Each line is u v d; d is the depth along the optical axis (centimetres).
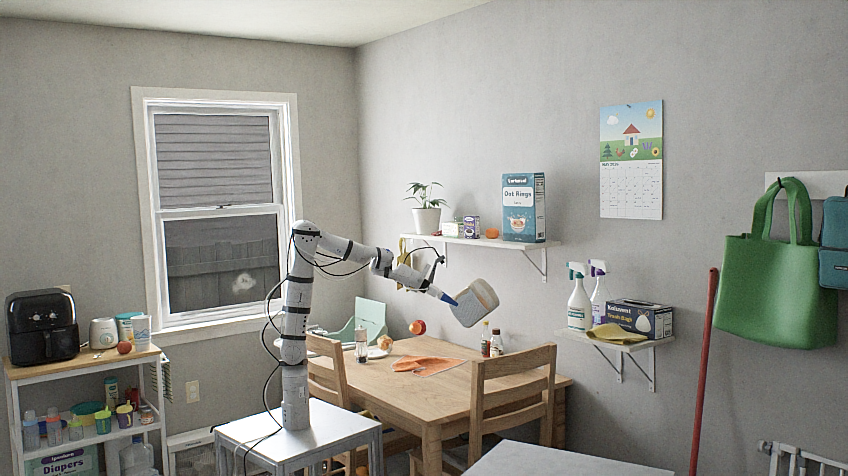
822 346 198.0
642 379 261.8
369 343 373.8
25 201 320.4
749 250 212.5
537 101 294.4
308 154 402.6
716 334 235.0
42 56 321.1
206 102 368.0
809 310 195.1
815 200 205.0
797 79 206.3
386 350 334.2
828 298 198.4
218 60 368.8
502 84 311.3
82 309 337.1
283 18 332.6
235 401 385.3
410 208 380.3
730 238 215.4
